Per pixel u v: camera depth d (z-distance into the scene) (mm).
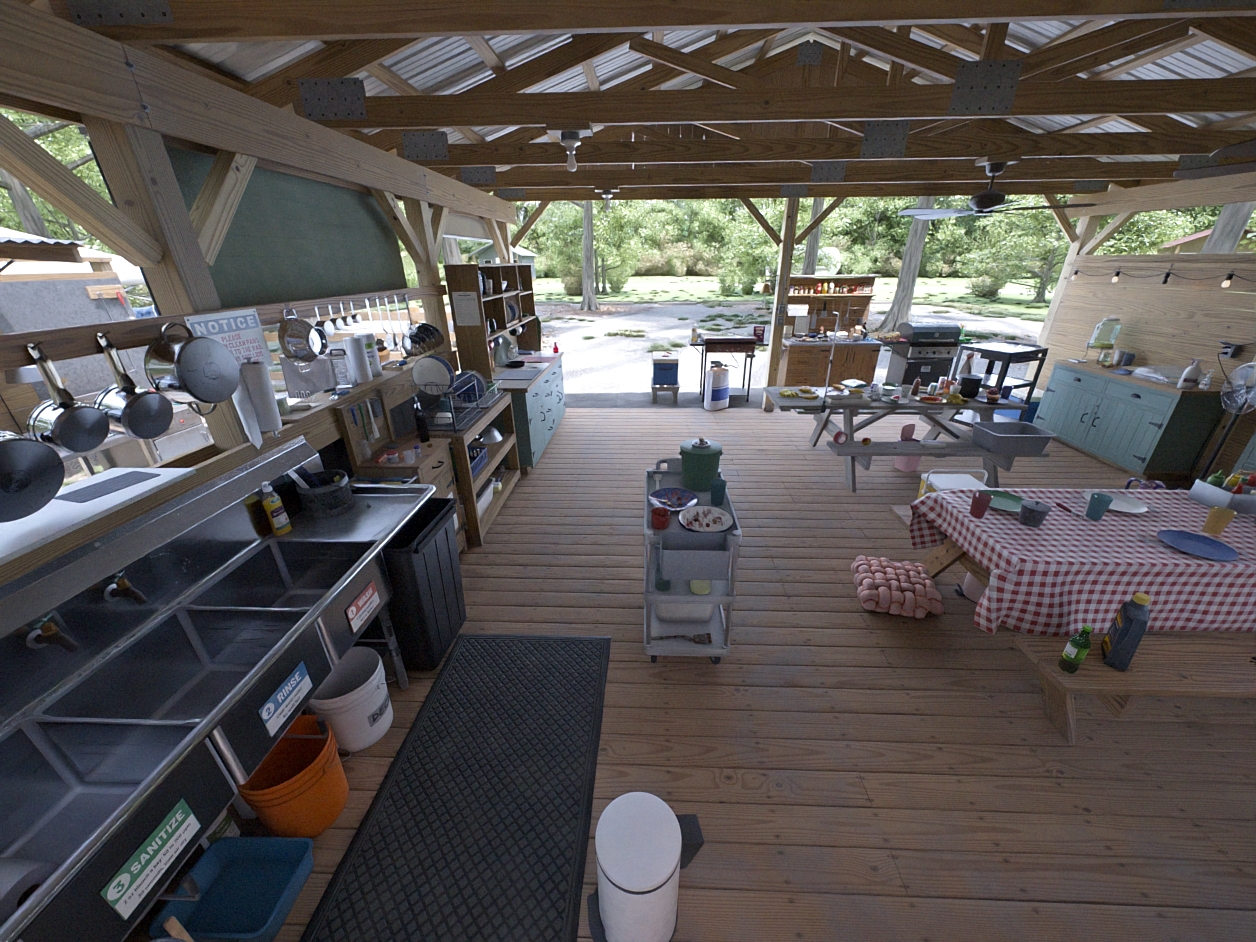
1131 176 4482
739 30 4139
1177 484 4503
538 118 2538
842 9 1458
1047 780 1966
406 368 3435
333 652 1795
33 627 1278
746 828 1809
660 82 4312
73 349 1449
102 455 3642
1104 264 5332
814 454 5264
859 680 2440
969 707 2288
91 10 1524
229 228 2232
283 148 2266
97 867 1026
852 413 4480
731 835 1787
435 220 4099
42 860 1238
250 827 1825
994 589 2175
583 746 2113
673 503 2459
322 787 1753
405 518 2170
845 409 4555
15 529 1395
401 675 2358
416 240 3682
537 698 2347
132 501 1585
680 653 2426
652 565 2542
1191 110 2423
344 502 2322
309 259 2752
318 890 1640
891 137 3443
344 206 3071
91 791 1397
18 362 1323
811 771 2008
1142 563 2064
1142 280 5005
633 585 3167
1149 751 2077
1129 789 1931
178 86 1762
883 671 2492
